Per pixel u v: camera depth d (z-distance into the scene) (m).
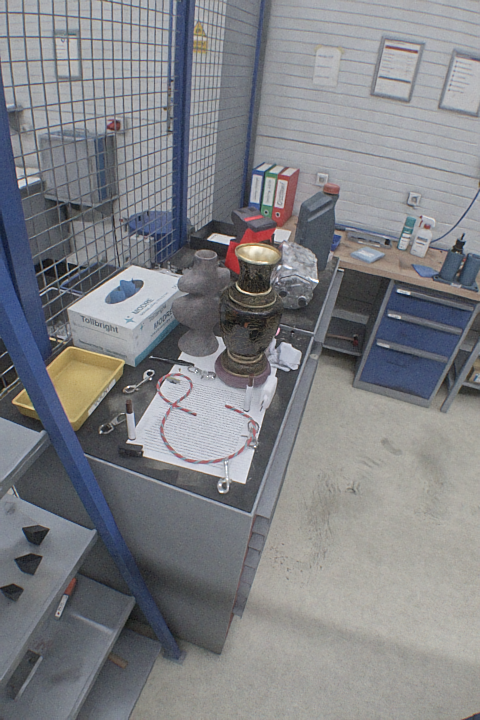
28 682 0.929
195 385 1.115
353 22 2.059
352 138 2.425
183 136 1.575
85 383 1.076
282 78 2.348
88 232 3.458
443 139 2.261
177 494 0.867
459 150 2.265
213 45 2.350
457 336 2.327
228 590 1.073
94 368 1.127
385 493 2.113
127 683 1.238
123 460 0.898
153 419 1.002
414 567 1.797
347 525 1.947
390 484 2.162
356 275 2.928
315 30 2.142
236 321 0.980
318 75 2.278
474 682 1.409
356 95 2.279
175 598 1.237
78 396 1.035
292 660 1.461
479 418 2.645
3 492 0.663
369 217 2.668
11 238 0.905
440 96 2.137
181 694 1.337
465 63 1.995
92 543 0.924
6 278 0.584
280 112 2.468
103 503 0.890
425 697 1.369
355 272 2.916
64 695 0.920
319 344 1.575
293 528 1.910
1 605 0.784
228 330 1.014
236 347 1.040
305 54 2.235
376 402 2.676
